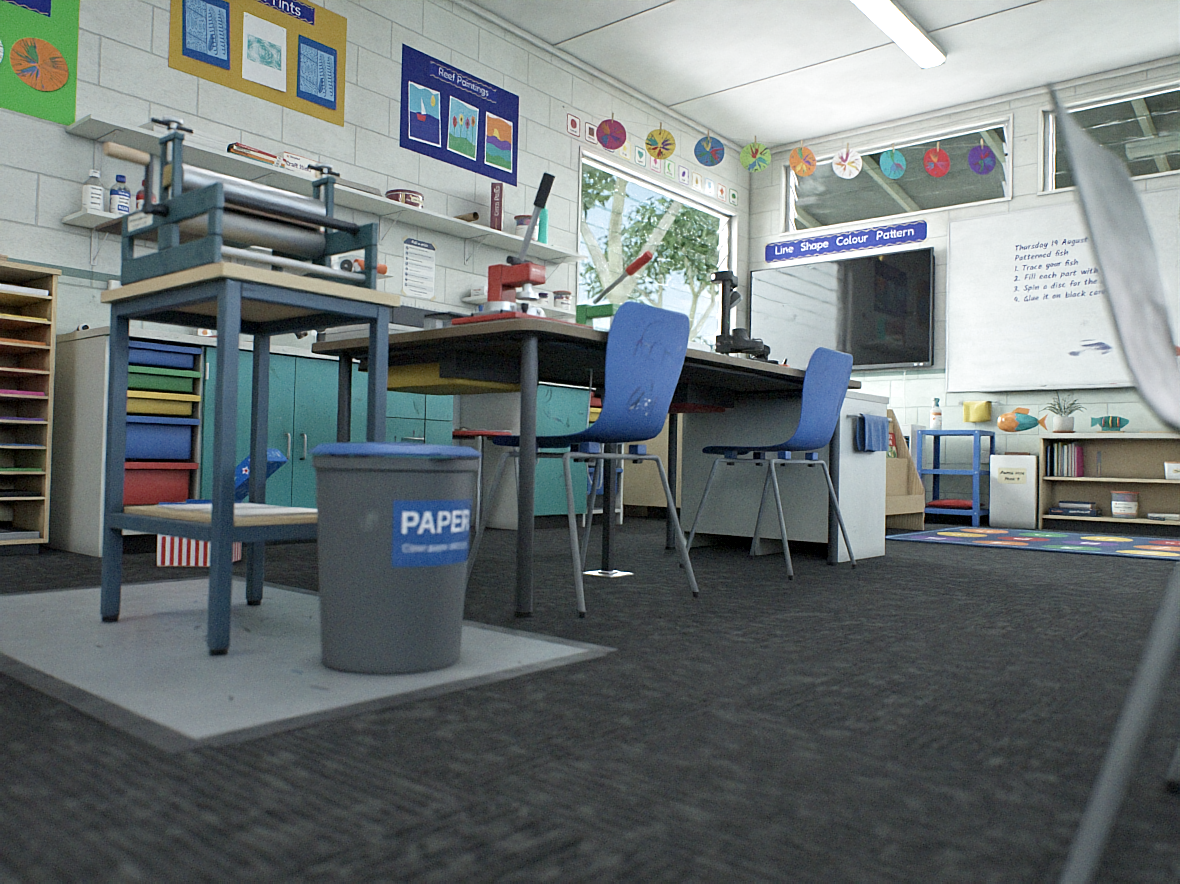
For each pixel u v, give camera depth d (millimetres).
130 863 802
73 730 1179
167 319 2008
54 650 1636
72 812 912
